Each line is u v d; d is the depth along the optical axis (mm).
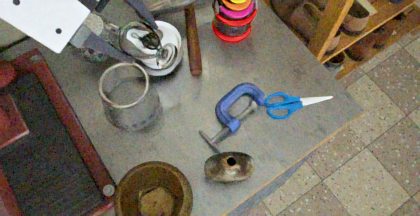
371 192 1454
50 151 647
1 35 759
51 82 722
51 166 636
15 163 638
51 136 660
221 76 756
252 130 707
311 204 1431
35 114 677
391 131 1566
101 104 725
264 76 758
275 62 773
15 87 700
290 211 1418
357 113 725
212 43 791
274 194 1445
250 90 726
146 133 701
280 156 685
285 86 748
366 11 1121
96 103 726
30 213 603
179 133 702
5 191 631
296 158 684
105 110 681
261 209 1420
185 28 807
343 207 1428
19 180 625
